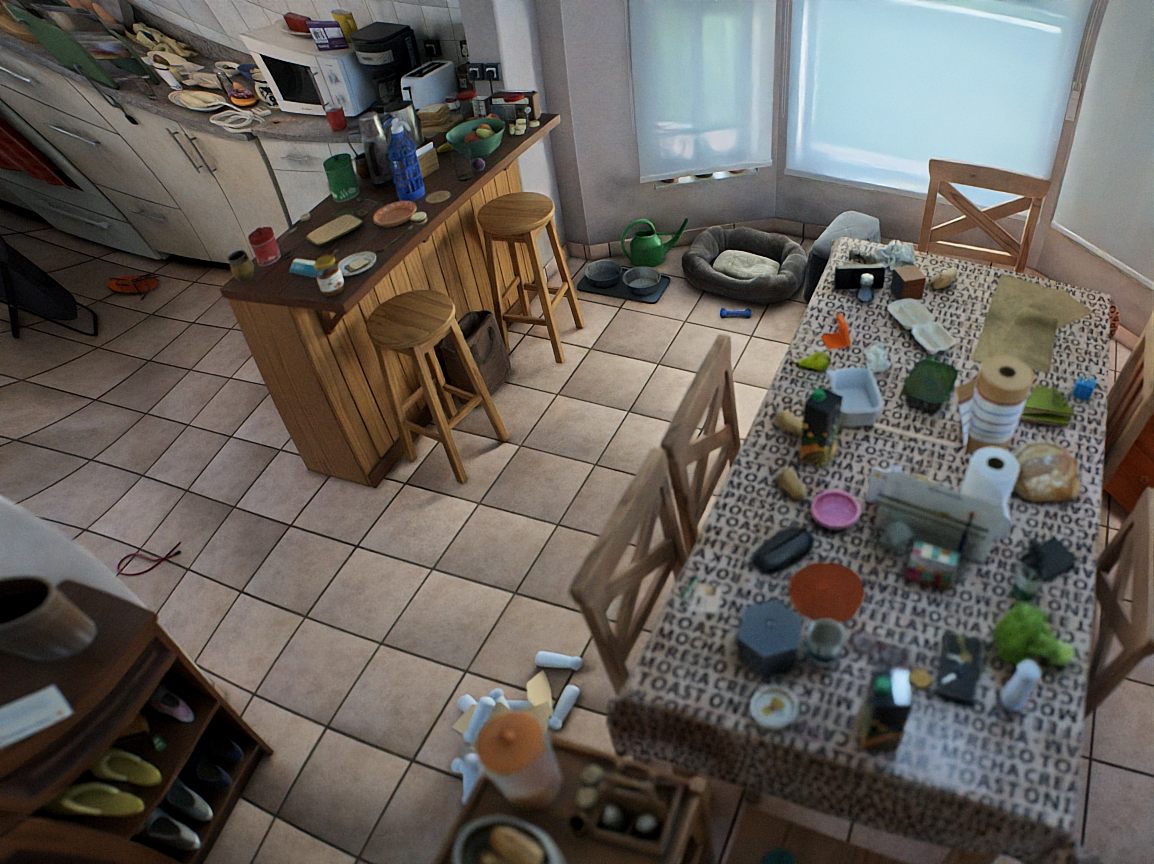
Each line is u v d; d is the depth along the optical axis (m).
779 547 1.915
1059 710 1.704
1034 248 3.881
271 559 2.869
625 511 1.815
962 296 2.615
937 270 2.705
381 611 2.744
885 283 2.649
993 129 3.441
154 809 1.914
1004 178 2.900
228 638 2.654
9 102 3.655
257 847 2.212
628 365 3.565
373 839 2.262
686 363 3.582
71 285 3.999
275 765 2.381
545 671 2.617
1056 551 1.942
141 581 2.790
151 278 4.051
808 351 2.421
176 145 3.452
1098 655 1.929
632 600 1.978
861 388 2.322
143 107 3.326
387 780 2.375
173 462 3.183
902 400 2.296
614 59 3.288
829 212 4.082
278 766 2.379
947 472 2.126
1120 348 3.735
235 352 3.643
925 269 2.706
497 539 2.947
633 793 1.487
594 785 1.626
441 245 3.066
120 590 1.979
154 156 3.554
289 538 2.931
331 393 2.709
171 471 3.149
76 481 3.108
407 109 2.773
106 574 1.926
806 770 1.698
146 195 3.776
